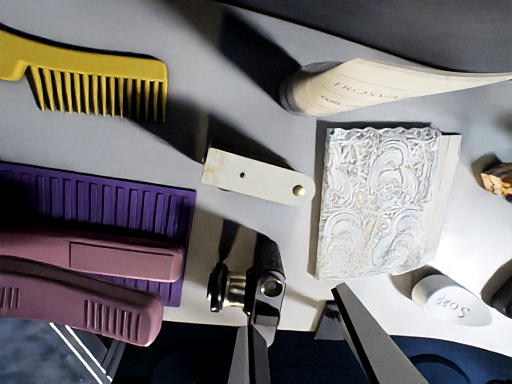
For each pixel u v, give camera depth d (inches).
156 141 9.60
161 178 10.04
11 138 8.96
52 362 16.88
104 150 9.47
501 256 13.43
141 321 7.17
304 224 11.43
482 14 6.74
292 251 11.78
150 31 8.49
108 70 8.45
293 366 61.37
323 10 7.59
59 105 8.68
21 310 7.45
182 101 9.29
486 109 10.83
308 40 9.18
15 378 16.79
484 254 13.30
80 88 8.74
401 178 10.84
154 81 8.78
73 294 7.16
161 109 9.29
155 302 7.42
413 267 12.42
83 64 8.30
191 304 11.98
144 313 7.08
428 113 10.56
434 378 66.65
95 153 9.46
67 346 16.68
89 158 9.48
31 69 8.24
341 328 12.21
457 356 67.14
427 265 13.06
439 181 11.30
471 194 12.07
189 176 10.15
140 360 55.24
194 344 55.48
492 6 6.51
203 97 9.34
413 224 11.60
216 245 11.21
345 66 3.95
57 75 8.36
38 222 9.80
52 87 8.63
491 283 13.94
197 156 9.95
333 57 9.46
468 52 8.54
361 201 10.92
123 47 8.53
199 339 55.28
